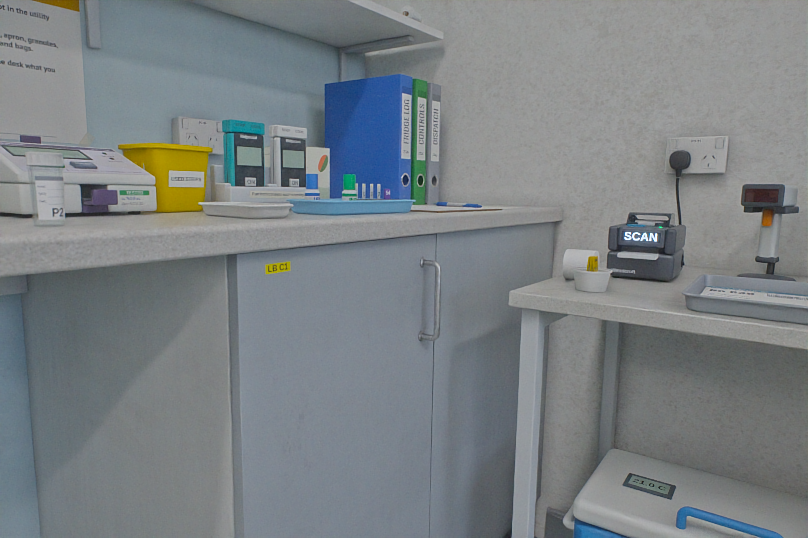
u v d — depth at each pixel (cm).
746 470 121.6
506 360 125.5
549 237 139.0
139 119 117.0
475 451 117.3
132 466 83.7
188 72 124.9
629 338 133.3
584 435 142.5
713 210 120.2
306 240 69.7
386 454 91.4
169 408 75.7
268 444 70.5
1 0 95.8
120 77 113.1
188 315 70.7
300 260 71.9
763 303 71.2
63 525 101.6
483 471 121.3
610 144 131.3
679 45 120.7
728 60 115.7
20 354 103.3
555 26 136.1
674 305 80.7
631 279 104.1
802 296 85.5
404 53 162.8
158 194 82.1
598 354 138.2
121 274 79.7
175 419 75.1
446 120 156.8
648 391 132.0
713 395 123.9
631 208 130.0
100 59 109.7
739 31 114.1
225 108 133.5
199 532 74.5
